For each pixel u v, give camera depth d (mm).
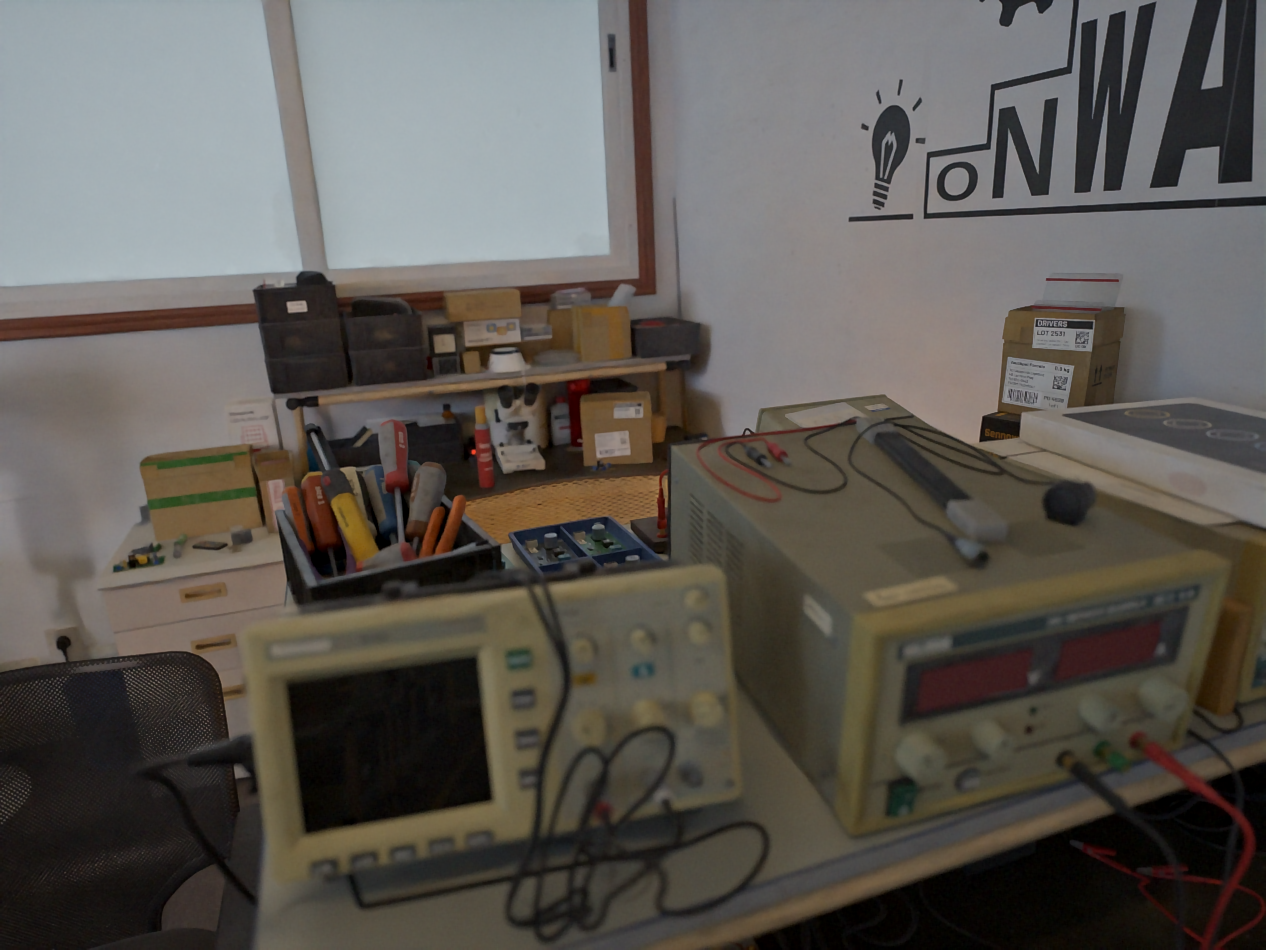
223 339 2394
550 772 510
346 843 488
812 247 2011
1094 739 581
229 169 2342
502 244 2615
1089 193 1272
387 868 539
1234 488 670
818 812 572
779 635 614
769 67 2084
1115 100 1210
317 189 2400
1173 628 562
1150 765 614
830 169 1898
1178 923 511
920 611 503
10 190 2187
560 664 493
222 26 2251
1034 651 530
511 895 466
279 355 2195
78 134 2205
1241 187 1063
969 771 552
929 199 1606
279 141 2366
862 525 627
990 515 604
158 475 2219
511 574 525
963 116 1494
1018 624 518
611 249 2731
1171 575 540
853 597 527
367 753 493
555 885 519
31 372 2257
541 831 476
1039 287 1386
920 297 1668
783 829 558
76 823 1163
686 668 524
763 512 652
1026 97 1359
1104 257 1263
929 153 1588
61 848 1157
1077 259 1309
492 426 2610
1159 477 744
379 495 947
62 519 2374
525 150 2566
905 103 1633
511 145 2548
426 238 2535
